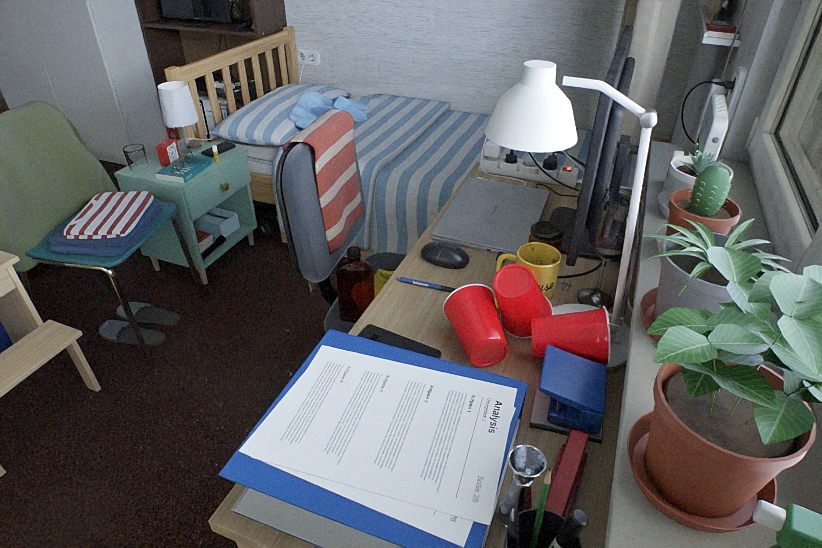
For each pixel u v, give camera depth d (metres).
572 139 0.755
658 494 0.553
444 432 0.690
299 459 0.654
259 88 2.818
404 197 2.114
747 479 0.472
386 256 1.633
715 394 0.524
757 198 1.106
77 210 1.910
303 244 1.239
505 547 0.555
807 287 0.438
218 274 2.373
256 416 1.737
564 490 0.661
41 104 1.764
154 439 1.657
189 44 3.263
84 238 1.676
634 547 0.511
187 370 1.899
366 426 0.696
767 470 0.452
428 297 1.053
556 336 0.850
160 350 1.979
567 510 0.653
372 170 2.118
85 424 1.699
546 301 0.945
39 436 1.657
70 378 1.859
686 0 2.228
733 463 0.455
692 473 0.496
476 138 2.469
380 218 2.193
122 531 1.414
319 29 2.918
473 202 1.335
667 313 0.485
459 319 0.905
